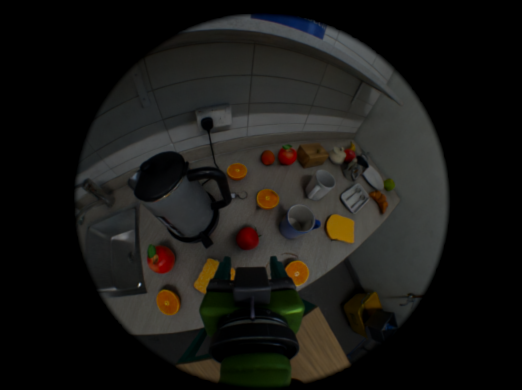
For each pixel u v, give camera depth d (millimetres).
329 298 1016
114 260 342
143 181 169
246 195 439
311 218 335
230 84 299
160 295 225
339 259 367
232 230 376
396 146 514
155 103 242
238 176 434
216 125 381
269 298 91
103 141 212
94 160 225
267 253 356
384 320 526
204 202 293
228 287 113
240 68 263
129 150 303
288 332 61
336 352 233
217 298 94
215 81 274
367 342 686
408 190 513
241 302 88
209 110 323
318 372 190
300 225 400
